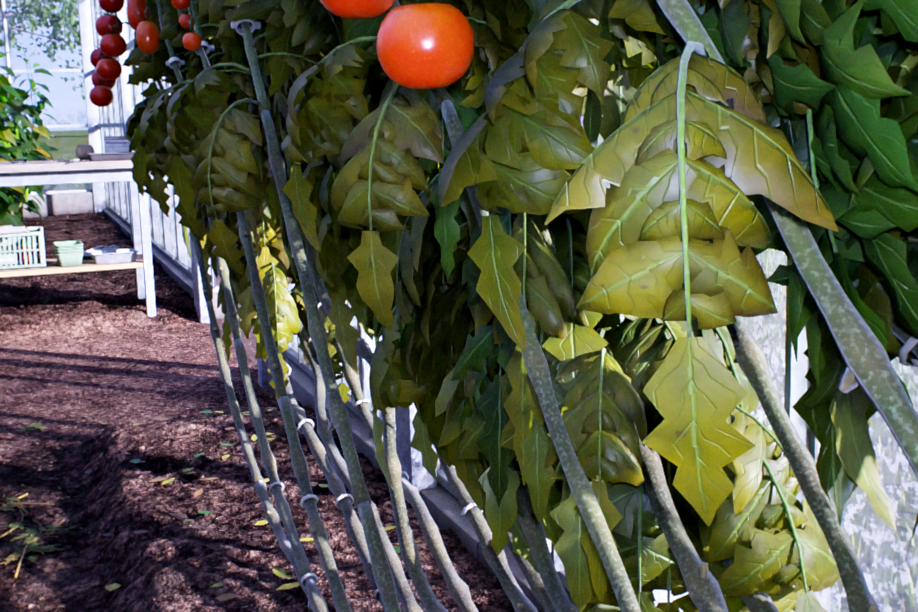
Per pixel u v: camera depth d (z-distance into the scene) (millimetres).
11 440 3484
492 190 807
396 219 1012
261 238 2486
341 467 2065
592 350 1098
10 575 2426
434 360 1406
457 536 2297
